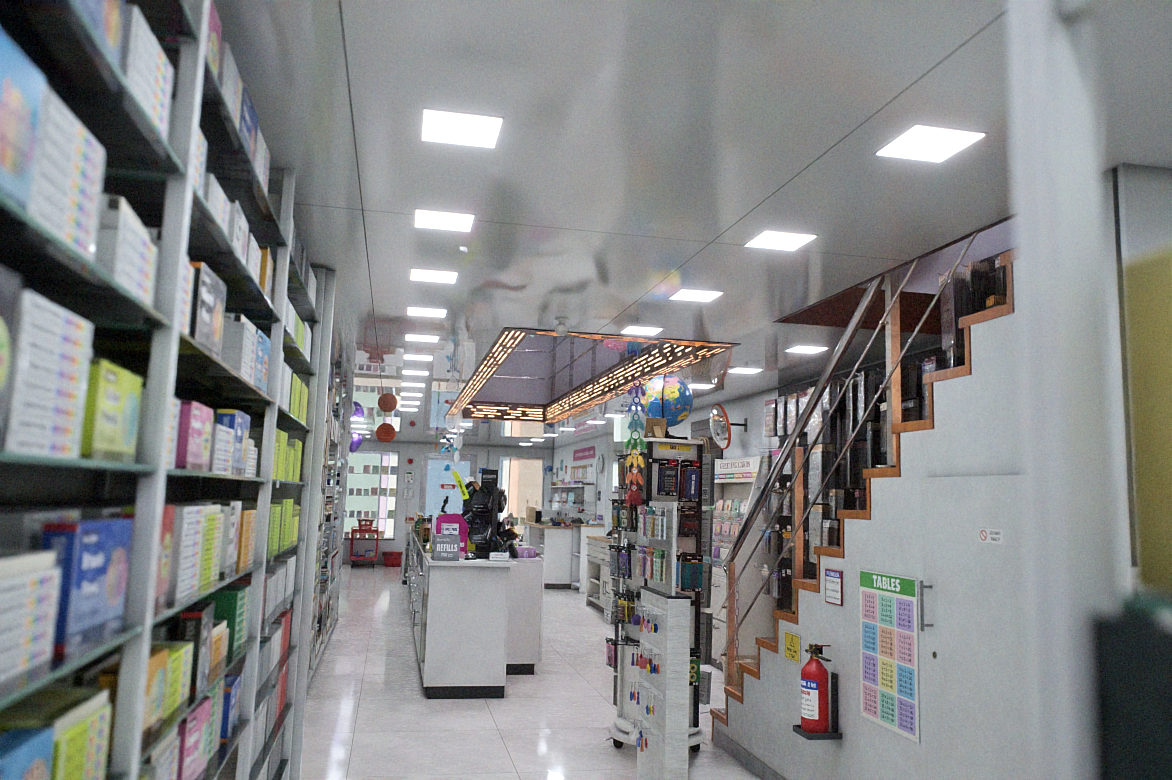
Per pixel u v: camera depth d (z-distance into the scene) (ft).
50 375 3.110
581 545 41.121
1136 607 1.442
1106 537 1.475
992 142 7.396
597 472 43.607
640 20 5.691
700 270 11.789
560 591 41.550
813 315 15.047
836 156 7.799
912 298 15.472
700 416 29.251
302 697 11.632
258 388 7.683
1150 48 5.830
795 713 13.207
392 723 16.878
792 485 14.116
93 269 3.232
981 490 9.217
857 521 11.774
